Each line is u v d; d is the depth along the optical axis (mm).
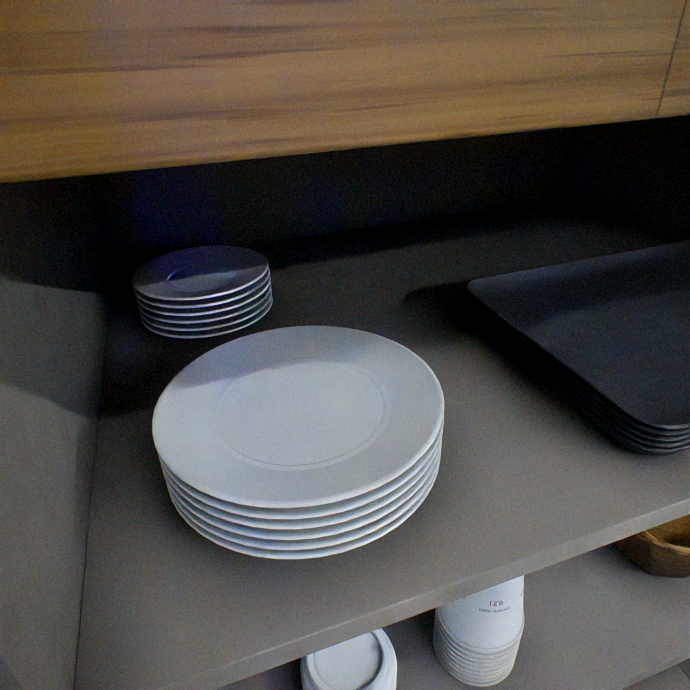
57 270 403
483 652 452
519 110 134
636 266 615
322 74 114
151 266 574
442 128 129
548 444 396
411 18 114
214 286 539
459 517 340
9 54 95
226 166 725
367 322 569
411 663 502
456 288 636
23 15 93
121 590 302
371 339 421
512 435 406
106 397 464
